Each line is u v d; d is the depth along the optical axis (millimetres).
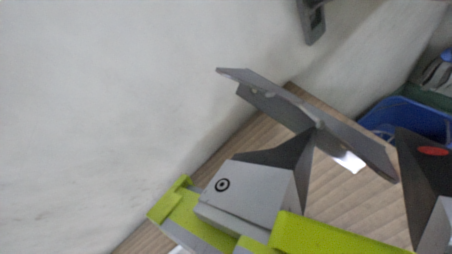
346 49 405
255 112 396
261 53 289
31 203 265
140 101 241
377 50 485
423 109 680
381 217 217
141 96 236
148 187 387
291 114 159
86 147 247
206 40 229
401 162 81
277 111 167
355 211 233
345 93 579
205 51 238
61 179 263
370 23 383
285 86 365
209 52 242
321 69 410
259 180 74
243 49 266
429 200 52
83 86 195
